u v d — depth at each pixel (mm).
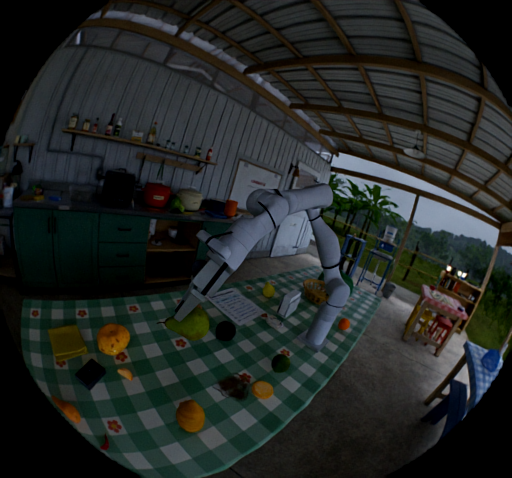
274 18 1163
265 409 467
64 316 461
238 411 440
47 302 449
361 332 1033
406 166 3740
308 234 5309
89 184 1591
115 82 1346
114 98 1433
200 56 1815
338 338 938
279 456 658
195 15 1100
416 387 1256
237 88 4696
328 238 735
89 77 1096
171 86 1821
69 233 1162
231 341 750
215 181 2784
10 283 700
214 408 428
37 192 958
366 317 1228
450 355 1753
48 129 994
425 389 1195
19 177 773
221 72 2199
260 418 430
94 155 1509
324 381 630
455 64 610
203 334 376
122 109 1555
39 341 277
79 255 1273
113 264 1548
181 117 2083
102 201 1499
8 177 660
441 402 727
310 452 694
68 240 1166
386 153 3685
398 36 785
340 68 1700
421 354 1847
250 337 808
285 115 3277
